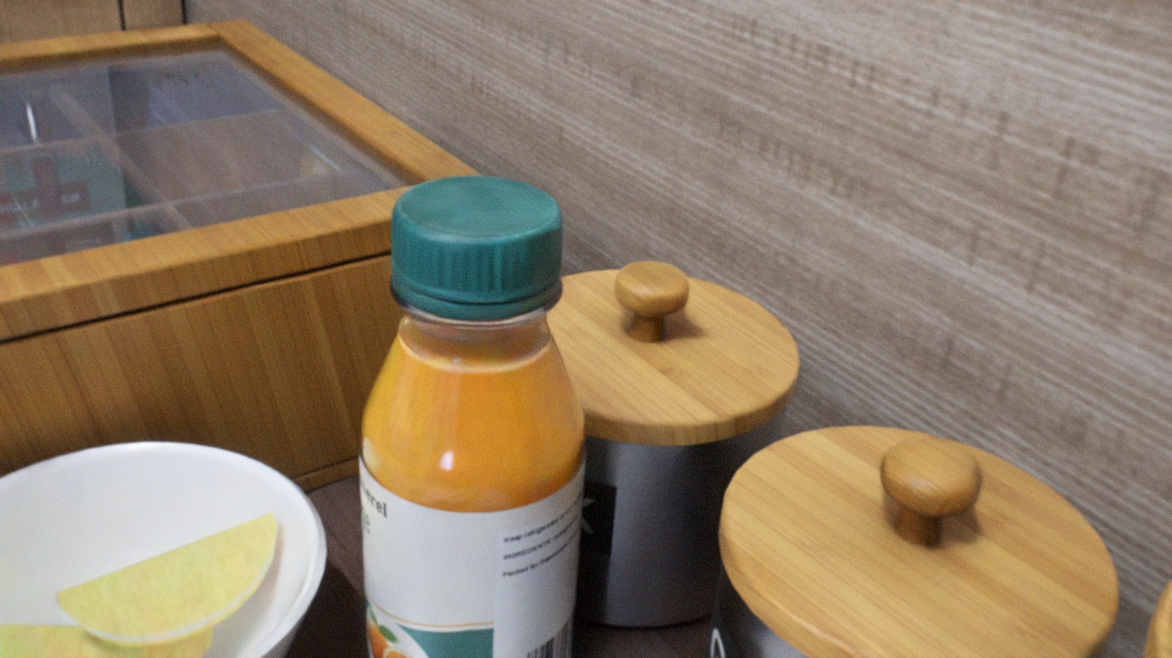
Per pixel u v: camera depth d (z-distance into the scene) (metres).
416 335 0.285
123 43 0.556
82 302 0.351
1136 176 0.346
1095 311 0.368
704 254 0.525
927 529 0.293
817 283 0.469
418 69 0.717
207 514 0.368
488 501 0.278
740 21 0.471
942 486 0.280
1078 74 0.354
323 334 0.407
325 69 0.839
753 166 0.485
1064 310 0.377
